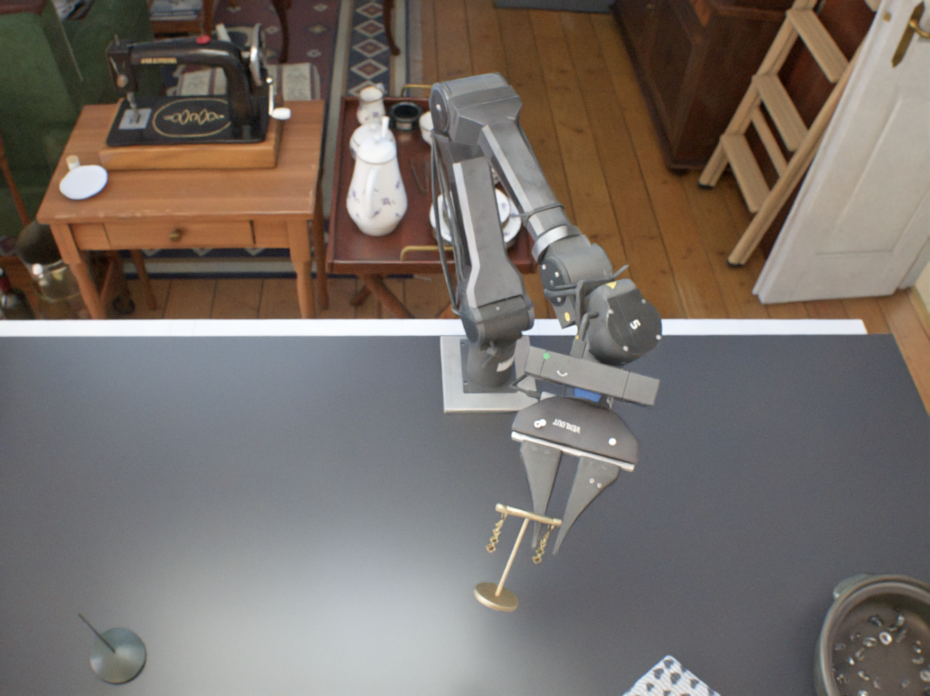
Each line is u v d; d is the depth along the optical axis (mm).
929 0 1728
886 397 1221
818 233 2343
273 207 1652
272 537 1003
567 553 1022
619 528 1049
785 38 2429
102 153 1650
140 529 990
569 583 996
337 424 1117
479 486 1074
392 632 939
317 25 3433
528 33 3524
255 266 2503
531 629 954
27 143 2110
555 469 777
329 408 1133
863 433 1174
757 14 2397
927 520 1082
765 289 2547
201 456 1066
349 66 3238
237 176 1705
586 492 767
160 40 3300
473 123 903
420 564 998
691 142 2821
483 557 1010
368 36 3396
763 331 1292
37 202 2186
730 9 2383
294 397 1139
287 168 1732
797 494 1099
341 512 1034
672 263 2666
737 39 2493
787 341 1279
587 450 783
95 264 2172
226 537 996
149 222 1662
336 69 3219
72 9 3075
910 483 1121
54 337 1169
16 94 1939
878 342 1294
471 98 920
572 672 923
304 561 986
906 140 2095
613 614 973
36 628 889
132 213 1613
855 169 2151
